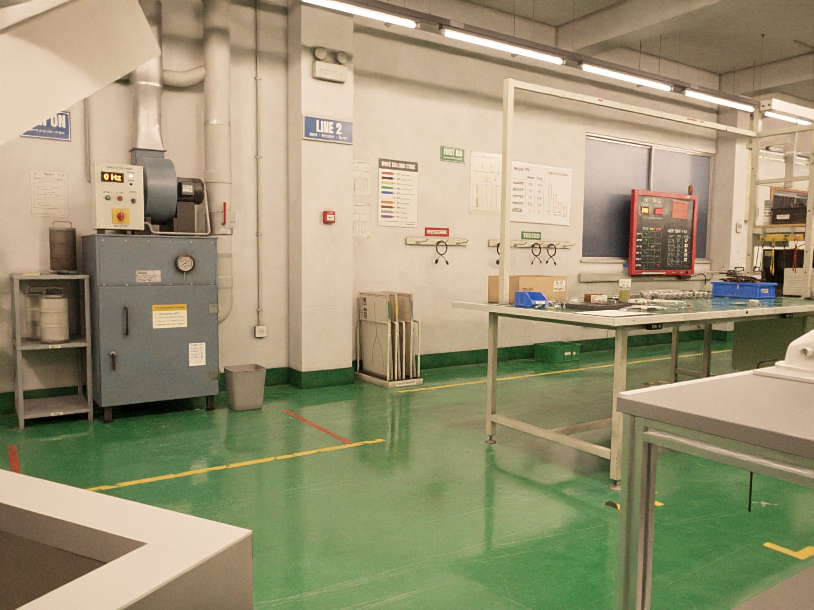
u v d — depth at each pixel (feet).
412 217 19.359
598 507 9.016
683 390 4.528
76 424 13.102
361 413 14.274
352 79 16.954
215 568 1.959
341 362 17.404
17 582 2.332
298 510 8.797
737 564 7.369
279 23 16.667
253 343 16.926
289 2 16.597
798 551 7.712
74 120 14.266
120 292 13.025
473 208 20.625
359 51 17.991
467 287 20.742
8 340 13.888
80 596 1.693
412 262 19.498
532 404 15.331
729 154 27.204
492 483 9.931
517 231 21.749
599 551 7.659
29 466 10.492
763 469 3.553
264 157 16.714
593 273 23.994
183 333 13.773
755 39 23.042
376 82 18.359
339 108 16.810
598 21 20.558
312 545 7.737
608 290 24.531
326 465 10.701
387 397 15.927
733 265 27.508
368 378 17.863
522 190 21.680
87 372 13.232
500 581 6.924
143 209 13.232
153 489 9.525
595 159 23.981
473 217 20.663
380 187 18.672
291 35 16.569
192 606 1.878
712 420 3.753
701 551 7.688
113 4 1.522
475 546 7.757
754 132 15.224
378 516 8.622
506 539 7.959
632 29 19.520
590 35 20.842
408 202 19.241
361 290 18.597
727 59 25.368
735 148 26.981
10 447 11.496
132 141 14.610
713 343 26.939
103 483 9.752
